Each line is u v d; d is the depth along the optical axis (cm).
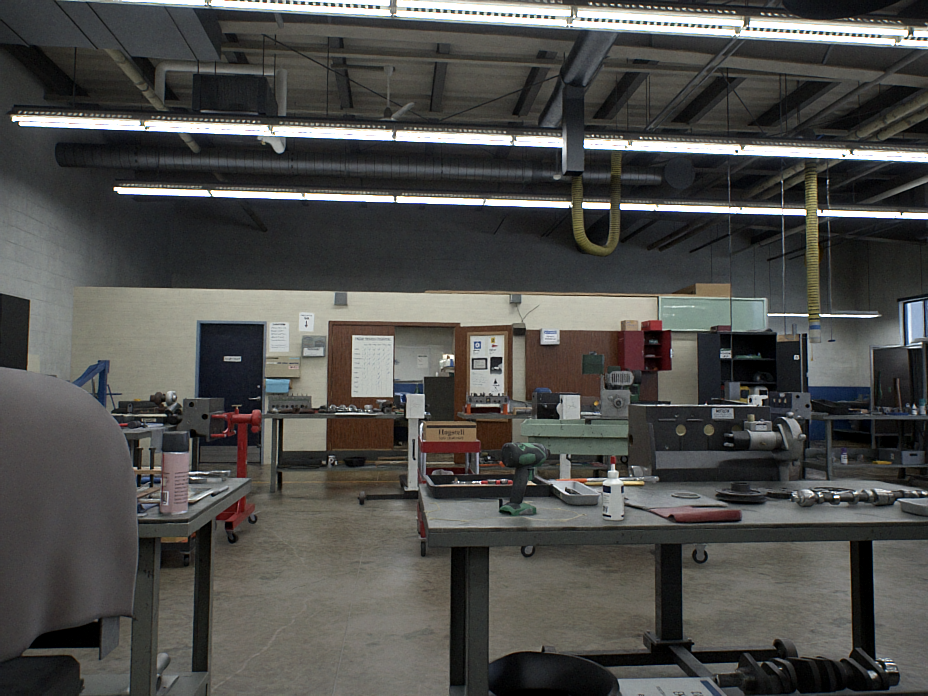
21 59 818.6
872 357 1280.2
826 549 505.8
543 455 180.8
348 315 1043.8
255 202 1471.5
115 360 1008.0
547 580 420.3
